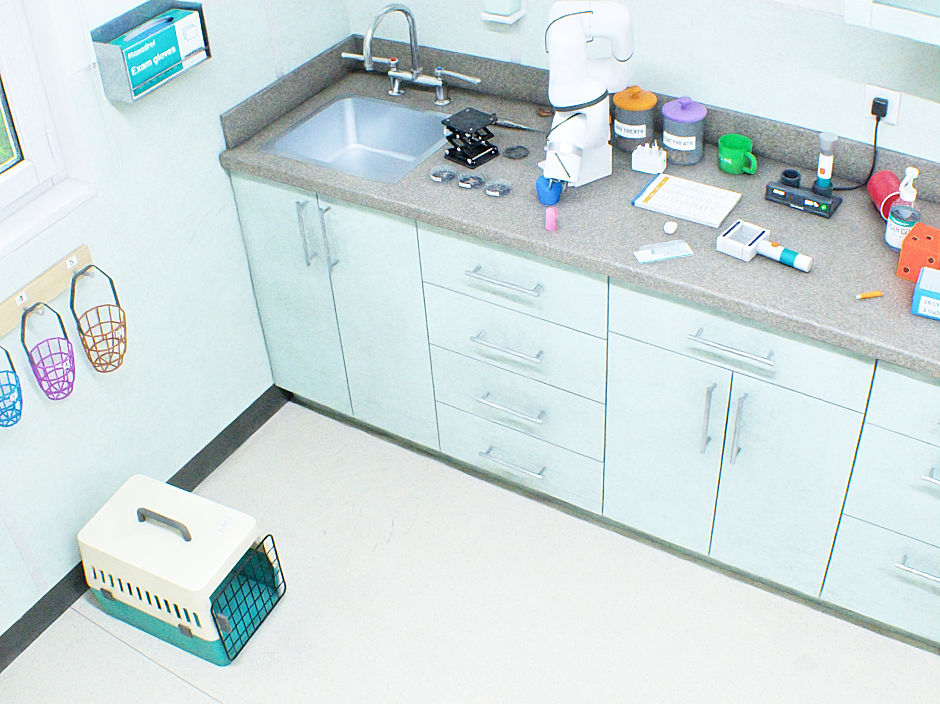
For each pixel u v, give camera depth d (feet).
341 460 10.543
